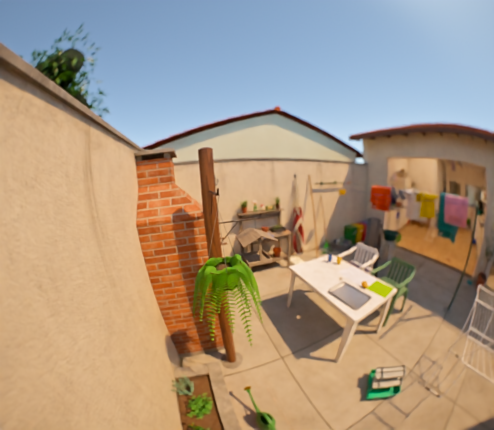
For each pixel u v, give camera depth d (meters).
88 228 0.572
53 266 0.320
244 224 3.623
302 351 1.637
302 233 3.812
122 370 0.491
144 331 0.929
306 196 3.953
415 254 3.191
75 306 0.378
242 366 1.526
